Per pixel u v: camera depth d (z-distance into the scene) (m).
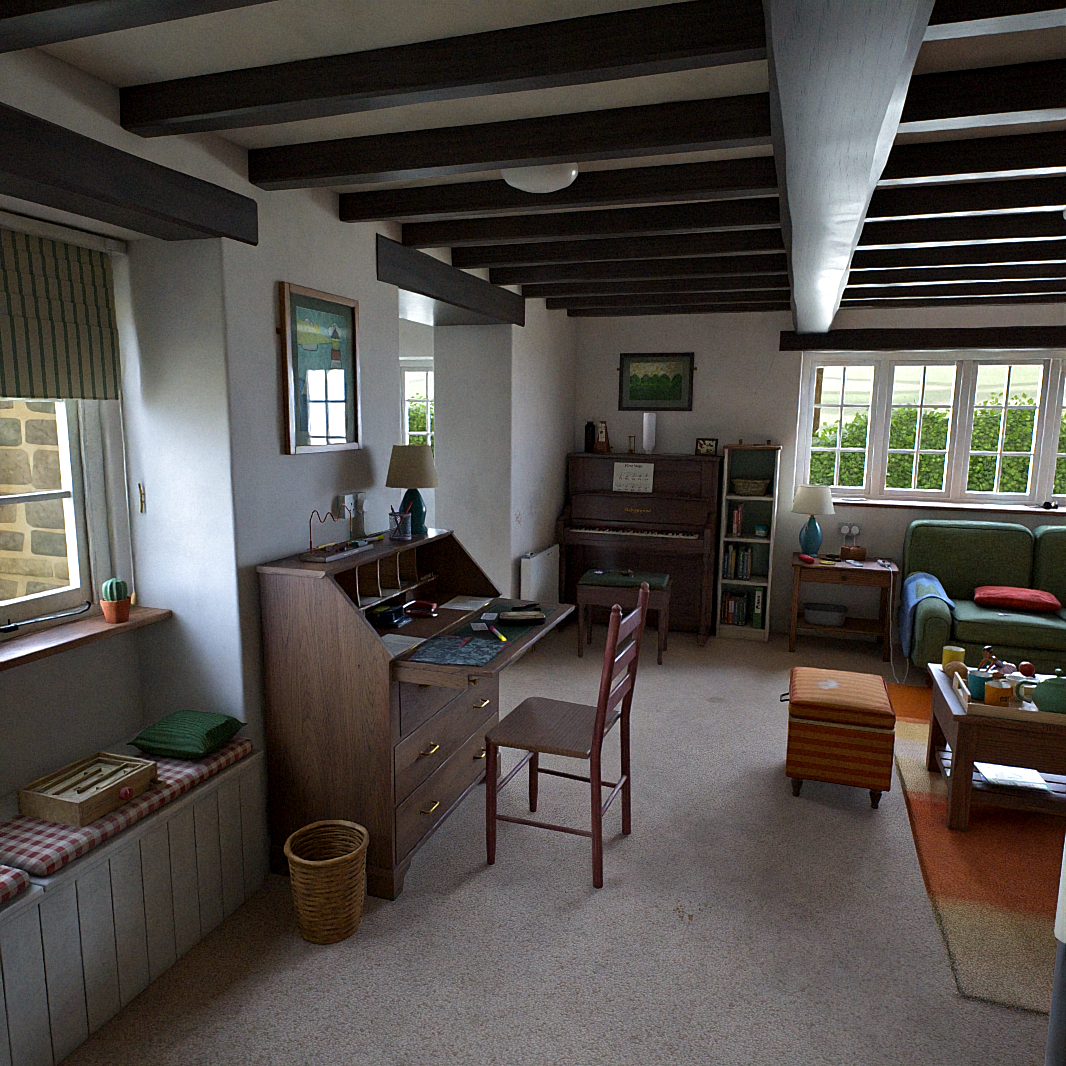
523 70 1.548
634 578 4.794
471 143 2.066
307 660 2.403
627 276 3.825
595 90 1.835
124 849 1.947
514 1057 1.841
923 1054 1.865
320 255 2.651
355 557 2.555
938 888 2.512
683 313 5.170
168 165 2.009
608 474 5.394
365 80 1.654
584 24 1.496
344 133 2.140
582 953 2.199
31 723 2.180
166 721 2.274
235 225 2.241
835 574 4.878
